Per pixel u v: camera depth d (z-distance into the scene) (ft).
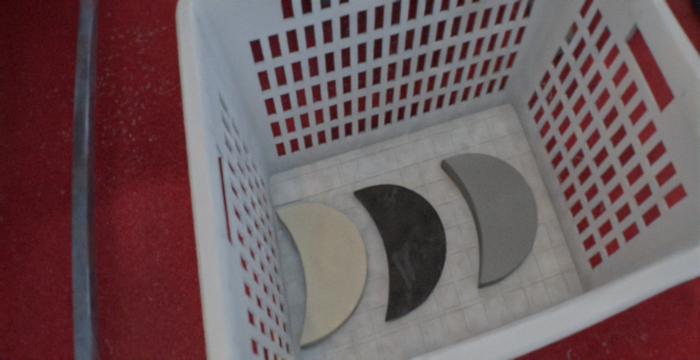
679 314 2.693
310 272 2.732
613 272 2.440
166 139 3.170
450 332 2.681
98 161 3.119
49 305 2.764
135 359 2.655
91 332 2.127
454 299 2.748
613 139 3.131
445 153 3.087
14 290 2.797
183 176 3.069
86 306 2.157
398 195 2.921
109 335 2.703
